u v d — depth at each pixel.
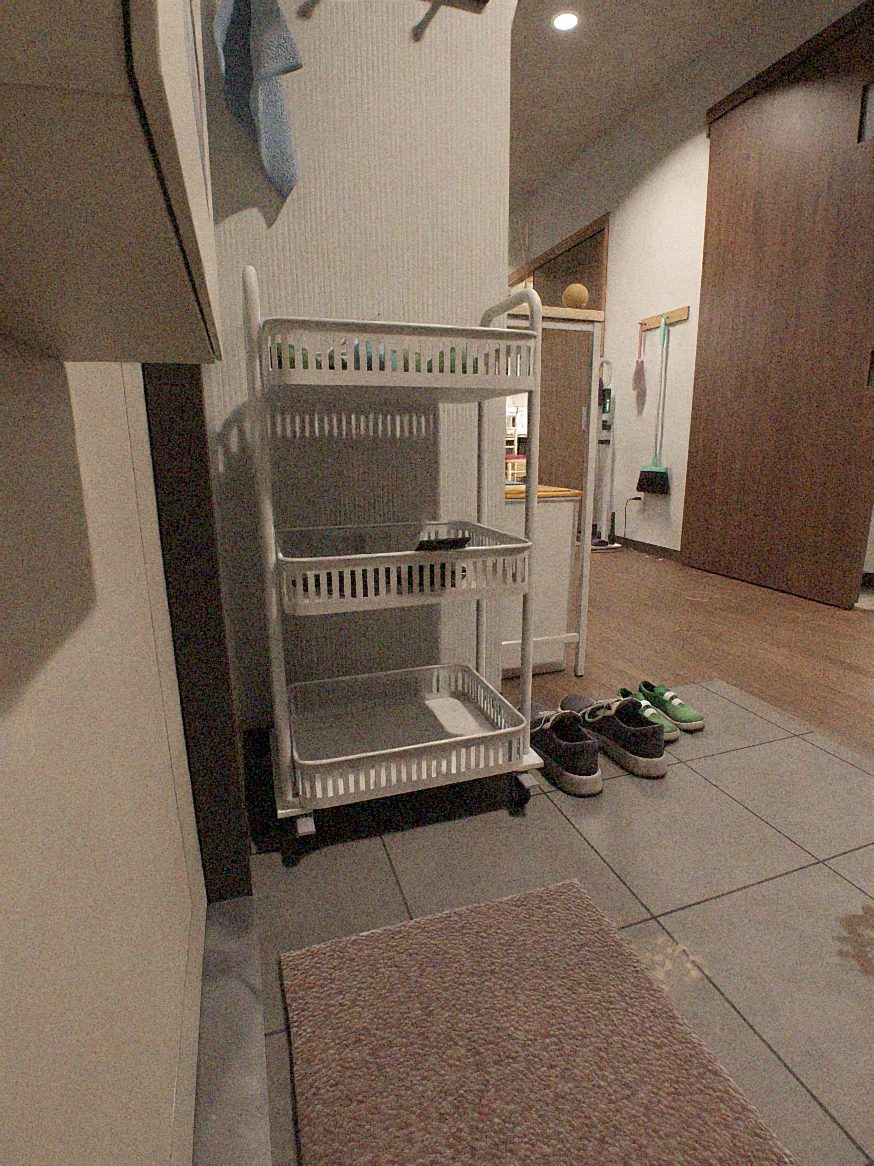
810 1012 0.605
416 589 0.820
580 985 0.635
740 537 2.549
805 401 2.189
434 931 0.712
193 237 0.144
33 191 0.110
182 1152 0.439
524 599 0.934
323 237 0.983
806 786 1.021
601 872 0.824
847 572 2.087
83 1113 0.250
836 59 1.925
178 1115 0.442
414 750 0.876
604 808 0.972
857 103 1.878
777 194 2.210
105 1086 0.284
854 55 1.866
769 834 0.896
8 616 0.231
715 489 2.665
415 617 1.192
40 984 0.224
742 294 2.419
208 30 0.864
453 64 0.986
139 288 0.181
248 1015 0.608
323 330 0.707
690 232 2.715
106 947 0.314
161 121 0.091
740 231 2.395
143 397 0.606
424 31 0.959
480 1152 0.477
